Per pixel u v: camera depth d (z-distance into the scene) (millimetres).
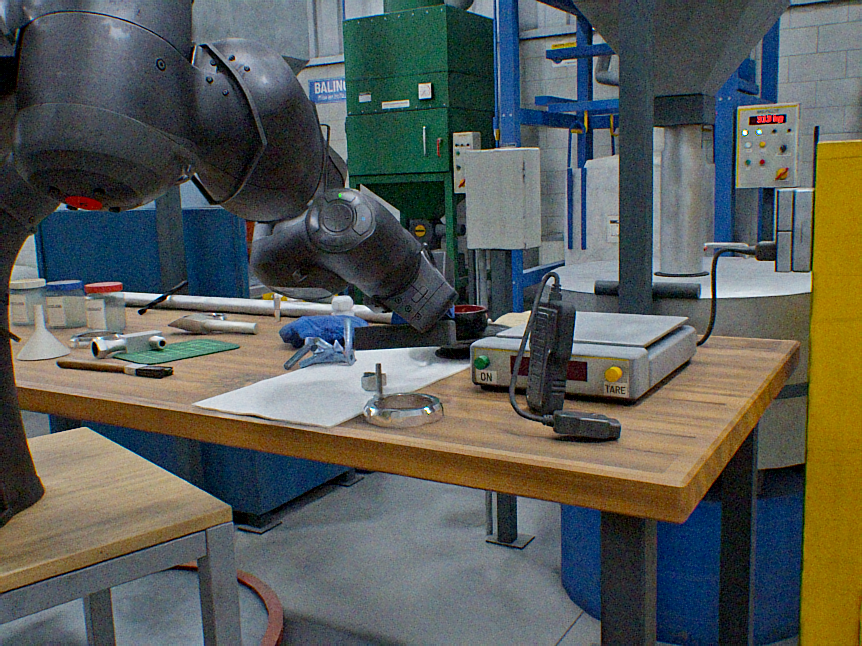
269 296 6968
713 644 2117
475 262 6971
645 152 1825
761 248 1226
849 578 1210
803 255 1181
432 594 2442
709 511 2064
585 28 6761
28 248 11737
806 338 1983
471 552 2707
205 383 1189
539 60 7570
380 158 7109
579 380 1018
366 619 2316
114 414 1128
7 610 709
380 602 2407
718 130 5036
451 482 870
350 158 7264
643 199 1840
